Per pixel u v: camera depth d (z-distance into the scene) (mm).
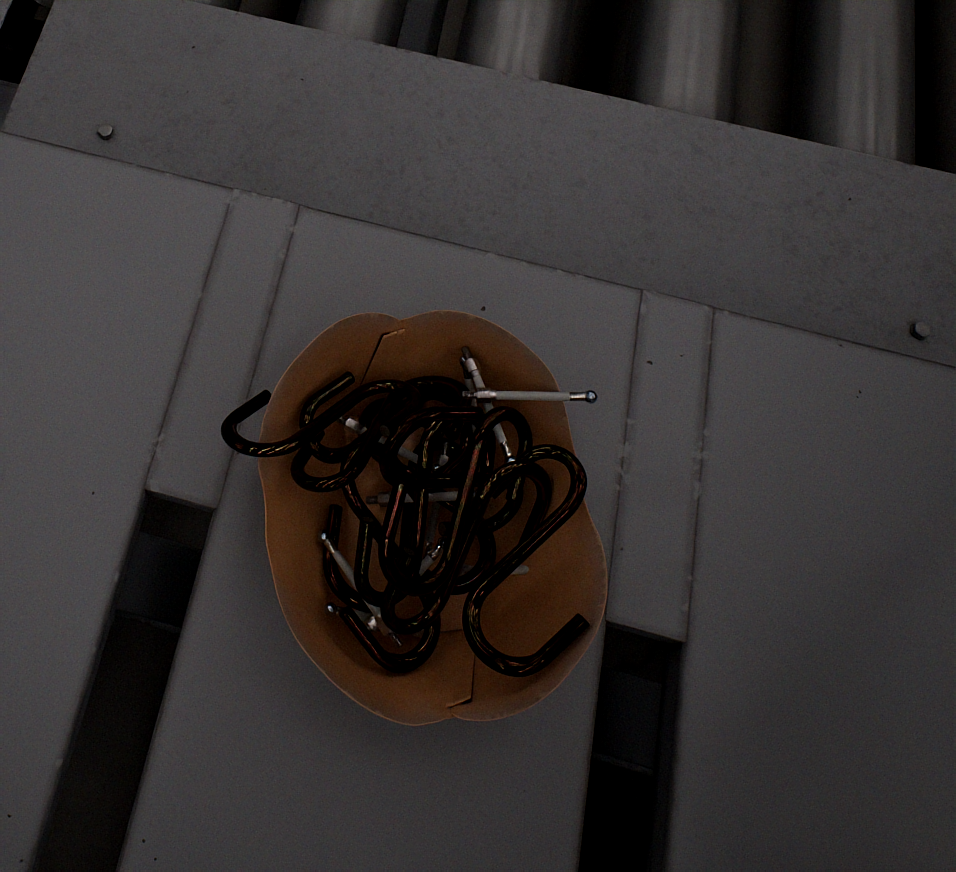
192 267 585
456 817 471
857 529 523
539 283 580
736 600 509
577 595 458
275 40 839
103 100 816
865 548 519
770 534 522
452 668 471
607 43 1551
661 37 869
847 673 495
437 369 529
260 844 467
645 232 767
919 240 763
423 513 475
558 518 461
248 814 472
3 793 476
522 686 438
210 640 503
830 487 532
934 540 521
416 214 774
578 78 1525
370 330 510
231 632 504
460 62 830
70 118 809
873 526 524
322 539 495
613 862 1111
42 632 504
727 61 857
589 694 492
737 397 552
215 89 820
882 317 738
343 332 499
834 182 783
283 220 597
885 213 772
